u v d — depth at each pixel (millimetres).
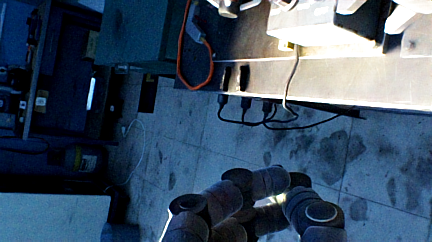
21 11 3991
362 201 1655
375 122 1657
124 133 3972
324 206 244
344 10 505
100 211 3465
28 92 3641
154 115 3453
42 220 3222
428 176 1447
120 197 3584
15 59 4004
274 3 722
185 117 2996
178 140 3034
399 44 632
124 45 1556
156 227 3123
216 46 1061
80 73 4345
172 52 1307
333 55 725
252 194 267
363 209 1646
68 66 4273
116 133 4157
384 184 1584
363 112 1712
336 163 1791
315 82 768
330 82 737
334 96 725
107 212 3498
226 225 271
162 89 3396
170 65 1395
